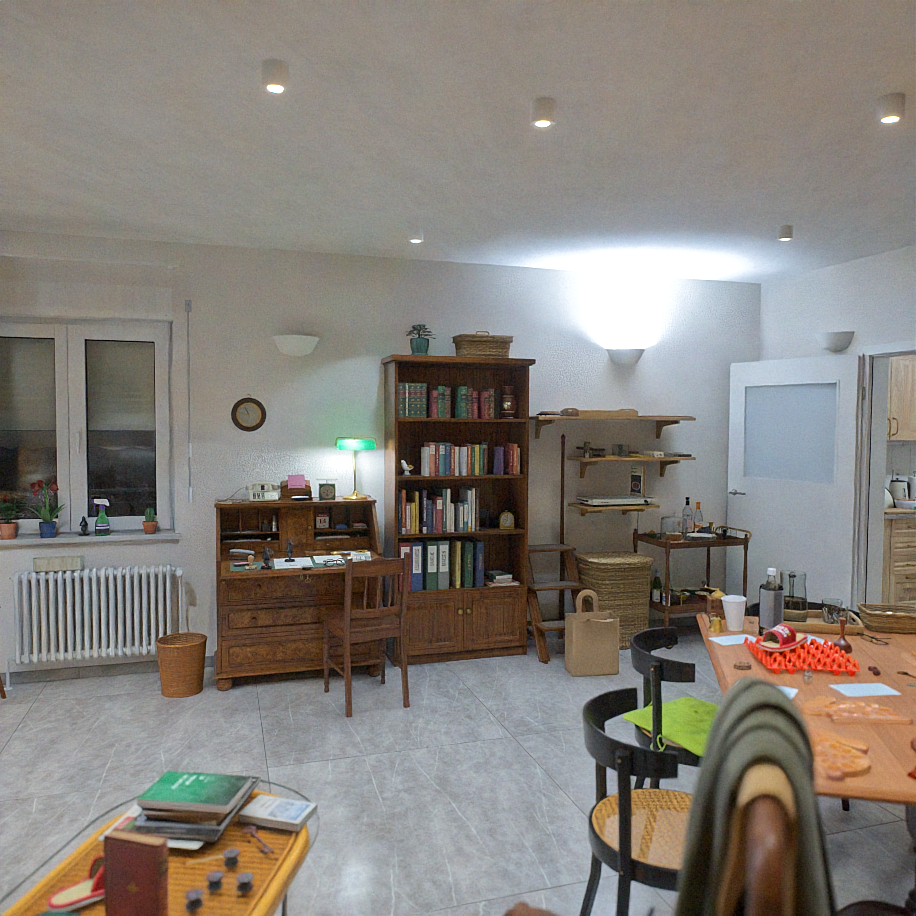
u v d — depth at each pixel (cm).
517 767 348.9
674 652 524.9
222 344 482.2
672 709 290.4
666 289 575.2
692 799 117.9
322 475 504.8
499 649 512.9
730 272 556.5
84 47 225.3
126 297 464.7
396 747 369.6
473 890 257.2
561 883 261.3
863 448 503.9
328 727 393.3
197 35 217.9
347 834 291.6
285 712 413.2
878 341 493.5
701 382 588.1
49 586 446.5
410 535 489.9
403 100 261.3
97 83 249.3
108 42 222.2
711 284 586.7
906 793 170.9
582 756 360.8
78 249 455.3
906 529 581.6
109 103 265.0
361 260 505.8
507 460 513.9
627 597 527.8
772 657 261.6
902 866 272.4
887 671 254.4
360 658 467.2
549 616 558.9
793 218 409.0
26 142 302.8
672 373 580.1
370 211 399.7
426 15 206.5
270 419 493.1
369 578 466.2
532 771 345.0
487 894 255.0
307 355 498.2
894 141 296.8
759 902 75.7
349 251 494.3
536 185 354.3
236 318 484.0
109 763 350.8
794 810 97.2
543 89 252.0
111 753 361.3
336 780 335.4
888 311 485.9
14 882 260.3
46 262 450.6
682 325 580.7
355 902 250.4
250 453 490.4
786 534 549.1
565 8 202.6
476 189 360.9
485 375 531.2
